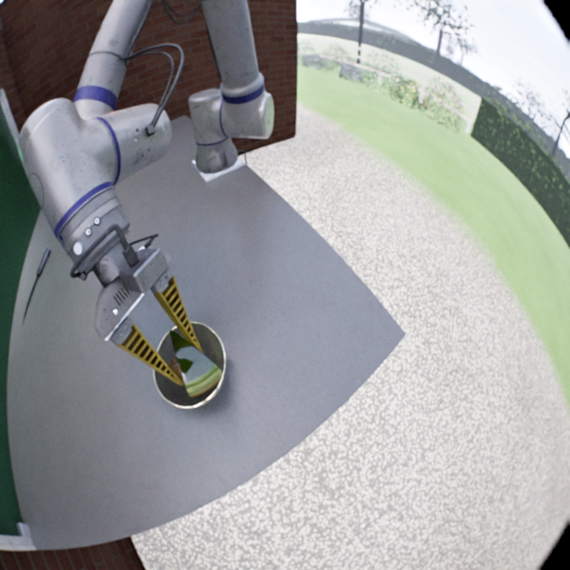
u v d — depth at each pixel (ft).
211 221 2.461
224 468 1.229
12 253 2.195
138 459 1.234
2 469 0.752
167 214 2.608
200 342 1.612
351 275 1.967
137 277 0.670
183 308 1.124
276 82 7.429
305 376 1.534
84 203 0.639
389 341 1.605
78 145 0.602
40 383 1.475
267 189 2.721
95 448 1.237
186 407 1.221
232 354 1.656
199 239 2.322
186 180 2.999
